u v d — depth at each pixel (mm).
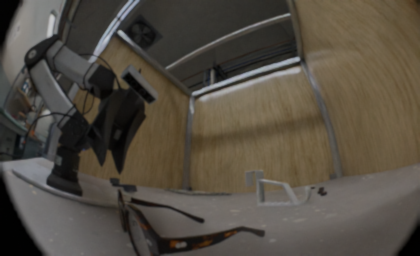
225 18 1992
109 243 52
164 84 1222
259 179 364
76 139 162
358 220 62
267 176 844
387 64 144
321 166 686
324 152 712
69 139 150
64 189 88
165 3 1667
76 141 161
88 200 118
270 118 1021
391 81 145
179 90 1403
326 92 707
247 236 118
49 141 1197
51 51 136
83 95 543
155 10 1747
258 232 102
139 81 227
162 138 1061
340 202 149
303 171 737
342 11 243
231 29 2183
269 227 139
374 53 183
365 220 53
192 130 1364
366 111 296
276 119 992
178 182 1066
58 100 154
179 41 2374
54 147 309
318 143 759
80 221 58
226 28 2167
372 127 265
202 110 1414
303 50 932
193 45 2479
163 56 2663
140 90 238
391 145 161
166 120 1151
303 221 130
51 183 71
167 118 1167
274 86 1119
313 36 603
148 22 1920
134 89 233
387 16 81
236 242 103
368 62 225
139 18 1811
